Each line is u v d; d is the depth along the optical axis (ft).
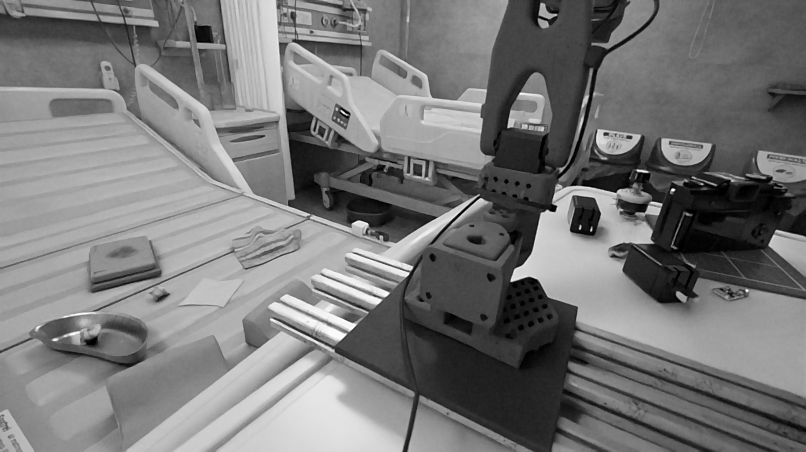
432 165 6.650
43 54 5.455
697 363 0.803
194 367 1.871
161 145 5.257
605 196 2.029
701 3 8.465
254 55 7.306
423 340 0.800
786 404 0.714
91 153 4.639
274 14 6.921
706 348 0.946
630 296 1.146
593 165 9.624
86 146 4.683
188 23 5.050
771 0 7.872
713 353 0.930
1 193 3.708
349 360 0.820
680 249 1.396
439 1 11.655
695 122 9.218
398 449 0.663
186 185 4.744
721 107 8.863
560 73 0.750
